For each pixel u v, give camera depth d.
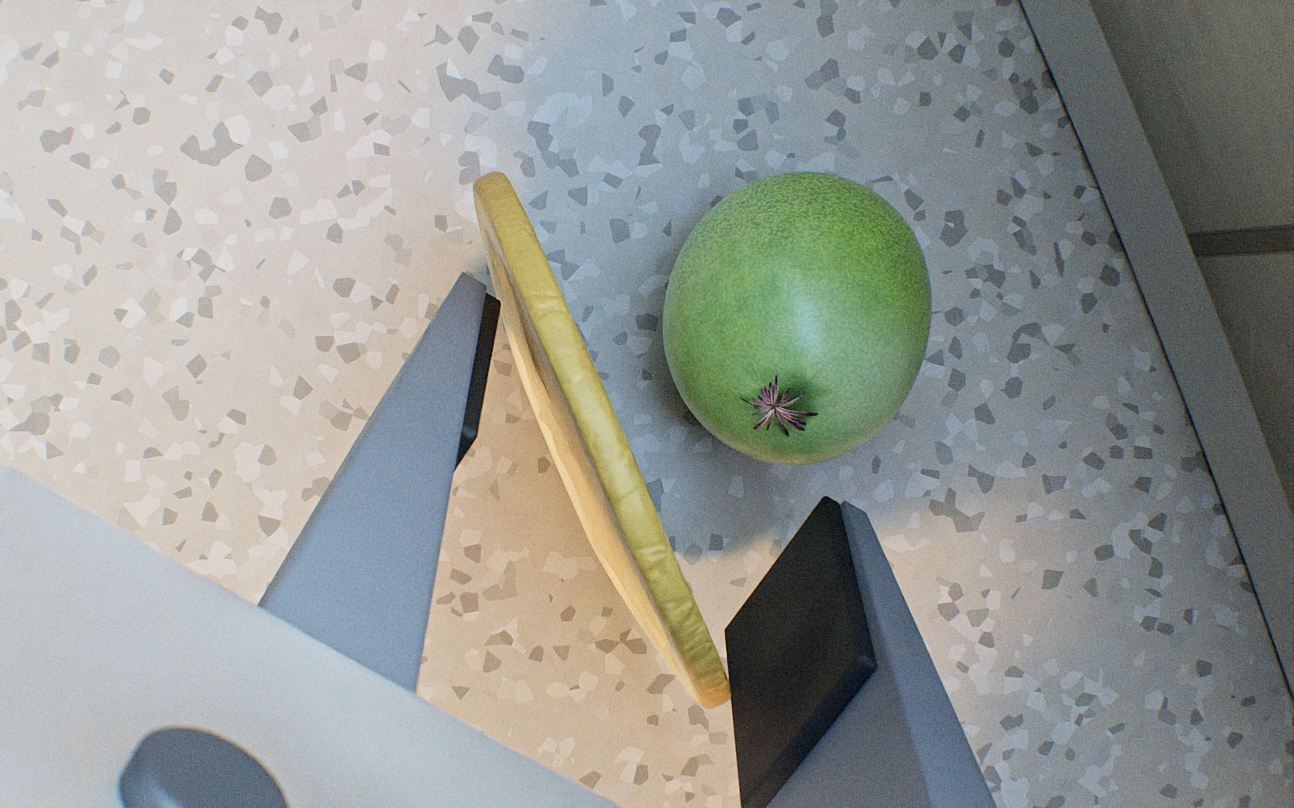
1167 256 0.208
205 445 0.200
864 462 0.209
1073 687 0.213
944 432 0.210
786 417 0.180
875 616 0.165
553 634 0.206
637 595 0.179
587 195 0.204
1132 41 0.197
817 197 0.186
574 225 0.204
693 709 0.208
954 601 0.211
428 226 0.202
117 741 0.066
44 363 0.198
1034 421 0.211
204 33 0.198
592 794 0.083
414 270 0.202
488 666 0.205
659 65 0.205
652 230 0.205
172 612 0.076
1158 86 0.196
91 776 0.064
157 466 0.200
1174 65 0.190
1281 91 0.170
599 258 0.205
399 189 0.202
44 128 0.196
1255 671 0.216
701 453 0.207
